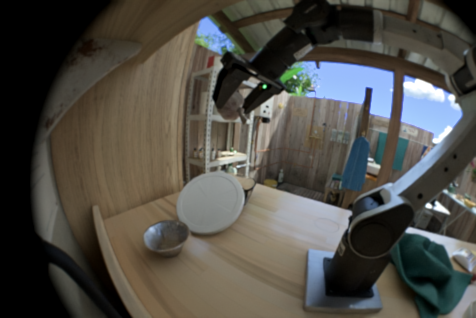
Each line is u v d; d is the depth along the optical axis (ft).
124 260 0.608
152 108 1.120
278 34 0.549
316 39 0.583
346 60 3.397
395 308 0.549
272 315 0.579
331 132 9.314
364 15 0.338
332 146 9.512
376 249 0.514
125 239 0.763
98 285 0.587
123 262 0.591
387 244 0.488
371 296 0.612
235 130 5.631
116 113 0.800
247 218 1.375
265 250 1.023
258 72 0.690
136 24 0.291
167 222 0.921
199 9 0.363
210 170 5.428
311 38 0.595
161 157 1.383
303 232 1.276
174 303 0.514
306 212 1.619
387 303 0.598
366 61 3.131
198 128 4.437
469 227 3.011
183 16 0.384
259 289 0.720
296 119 10.080
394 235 0.472
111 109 0.741
